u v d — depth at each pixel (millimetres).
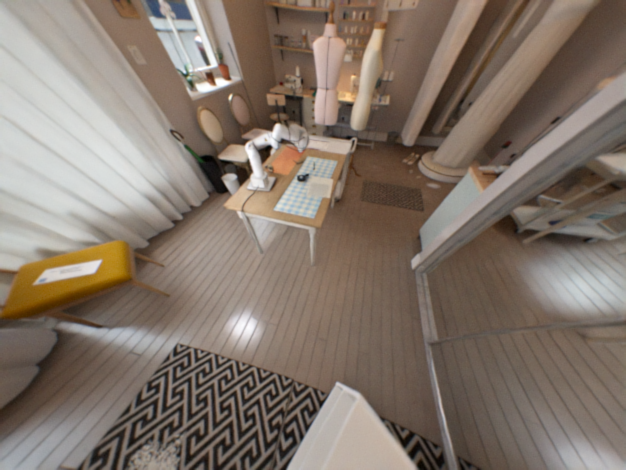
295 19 3095
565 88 2458
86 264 1320
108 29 1575
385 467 589
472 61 2763
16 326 1525
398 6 2776
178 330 1467
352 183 2904
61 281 1248
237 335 1444
